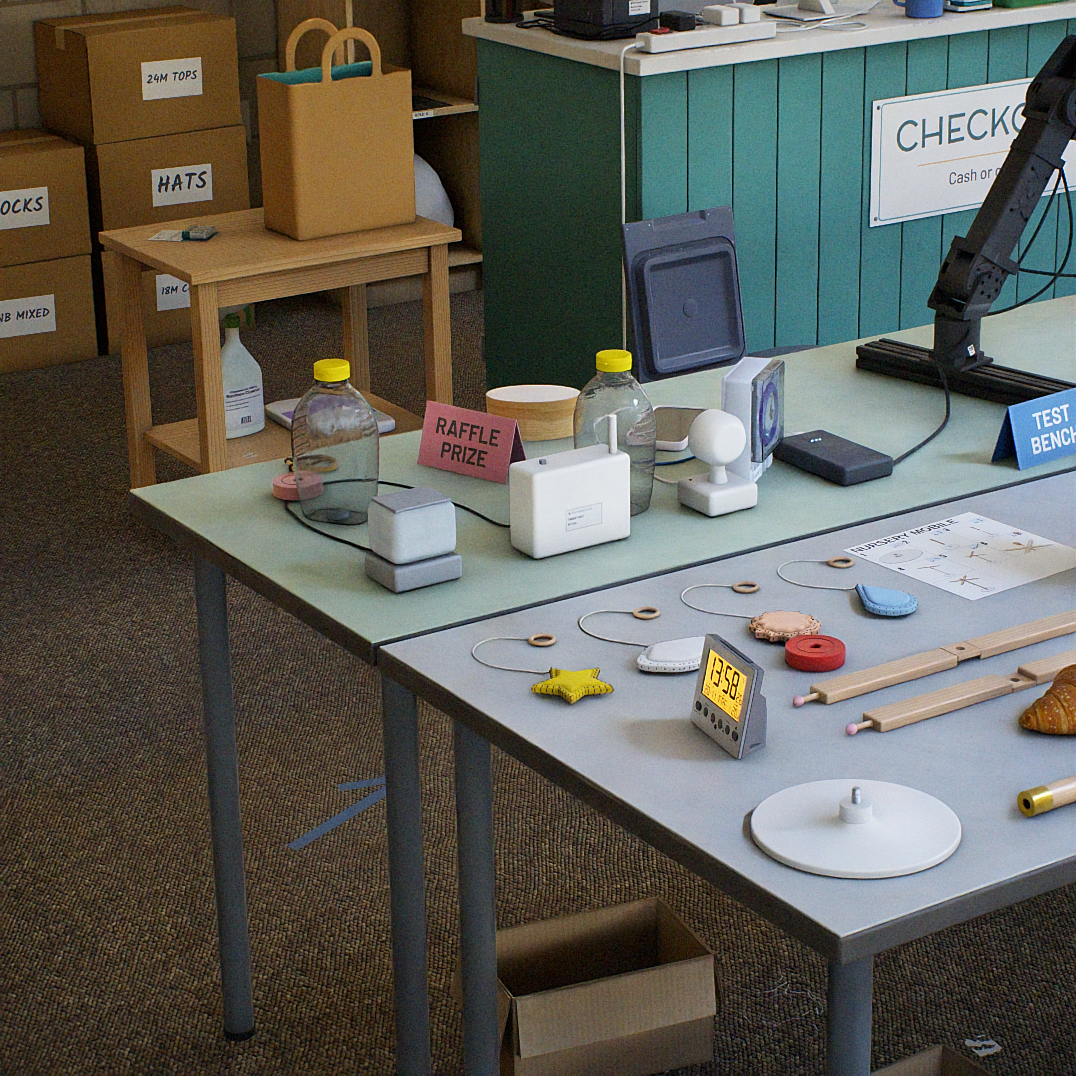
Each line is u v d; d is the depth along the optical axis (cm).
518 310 555.6
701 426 302.2
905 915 212.7
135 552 511.7
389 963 356.9
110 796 408.1
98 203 633.0
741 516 303.5
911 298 553.7
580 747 244.0
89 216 631.4
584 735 246.5
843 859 219.8
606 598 279.8
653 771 238.8
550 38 521.4
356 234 509.1
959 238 347.5
